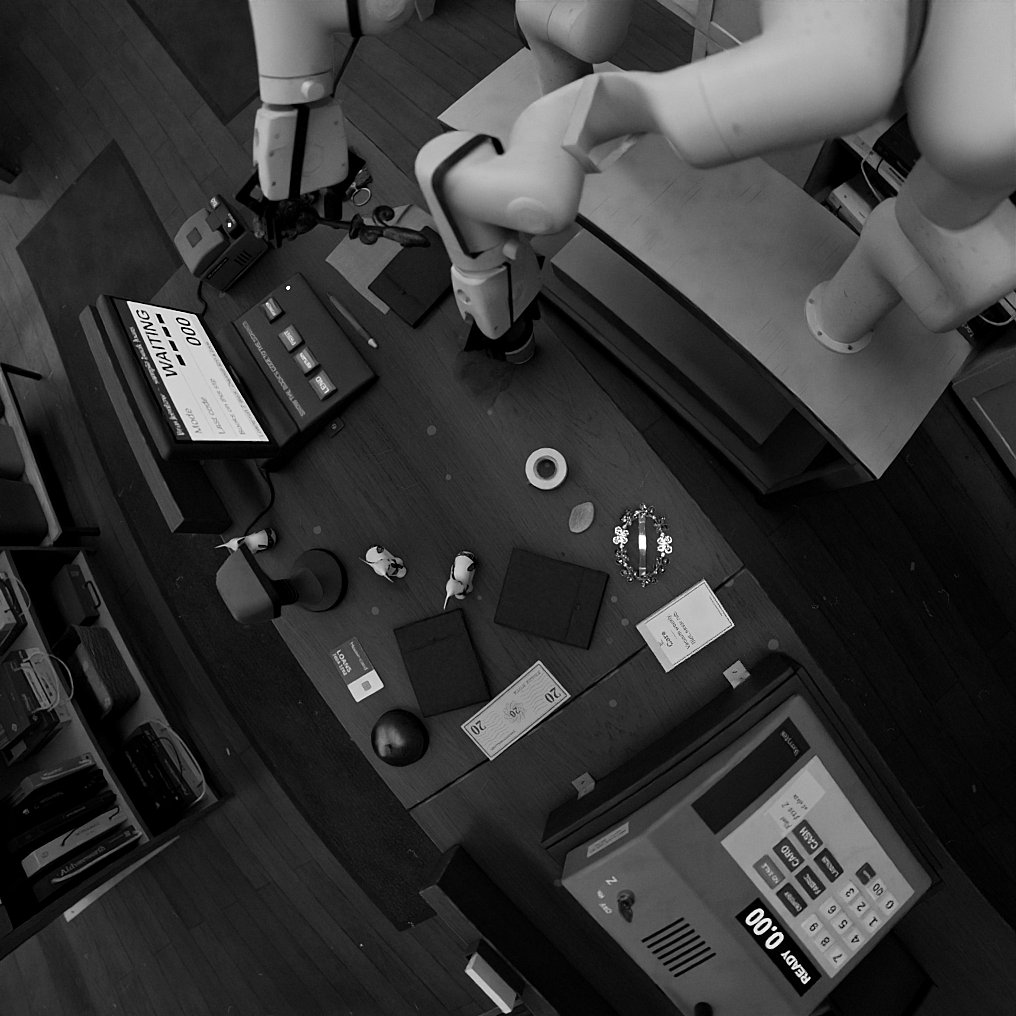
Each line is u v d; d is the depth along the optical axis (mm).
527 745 796
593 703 784
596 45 650
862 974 649
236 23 2150
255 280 927
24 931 1064
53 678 1518
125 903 1957
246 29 2134
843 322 762
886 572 1546
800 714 620
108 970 1952
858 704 1534
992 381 1250
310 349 865
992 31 282
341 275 895
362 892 1767
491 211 471
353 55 2006
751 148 352
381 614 846
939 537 1518
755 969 547
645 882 581
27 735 1411
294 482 884
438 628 815
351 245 895
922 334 809
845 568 1572
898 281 575
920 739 1482
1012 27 278
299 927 1803
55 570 1917
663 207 900
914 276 550
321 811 1805
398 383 863
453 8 1940
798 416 1483
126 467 2042
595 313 1599
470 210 480
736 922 564
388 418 863
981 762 1435
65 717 1470
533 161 433
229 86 2118
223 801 1802
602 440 805
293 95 463
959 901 661
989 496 1489
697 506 777
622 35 655
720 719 664
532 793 790
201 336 799
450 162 449
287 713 1846
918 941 667
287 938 1810
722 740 656
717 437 1520
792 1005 537
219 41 2160
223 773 1889
